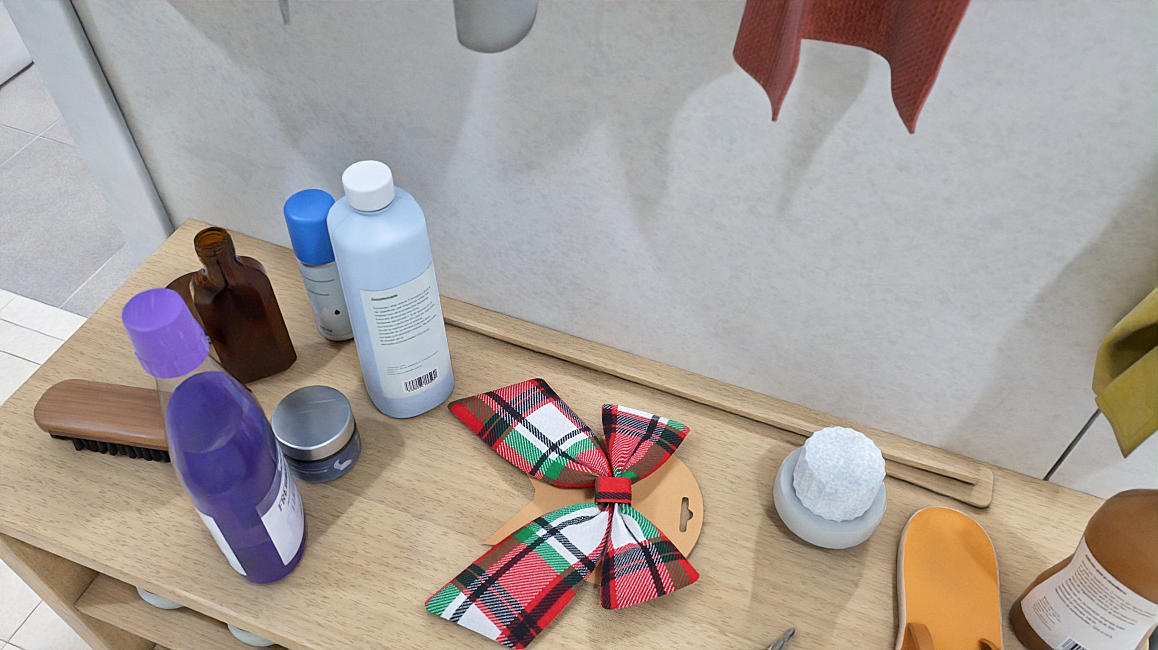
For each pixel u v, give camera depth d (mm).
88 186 1655
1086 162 556
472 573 686
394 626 673
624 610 683
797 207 658
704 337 796
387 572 700
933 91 558
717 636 672
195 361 531
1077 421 709
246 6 714
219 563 703
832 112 593
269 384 813
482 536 720
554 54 640
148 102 844
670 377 826
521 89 673
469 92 693
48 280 1506
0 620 1139
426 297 700
